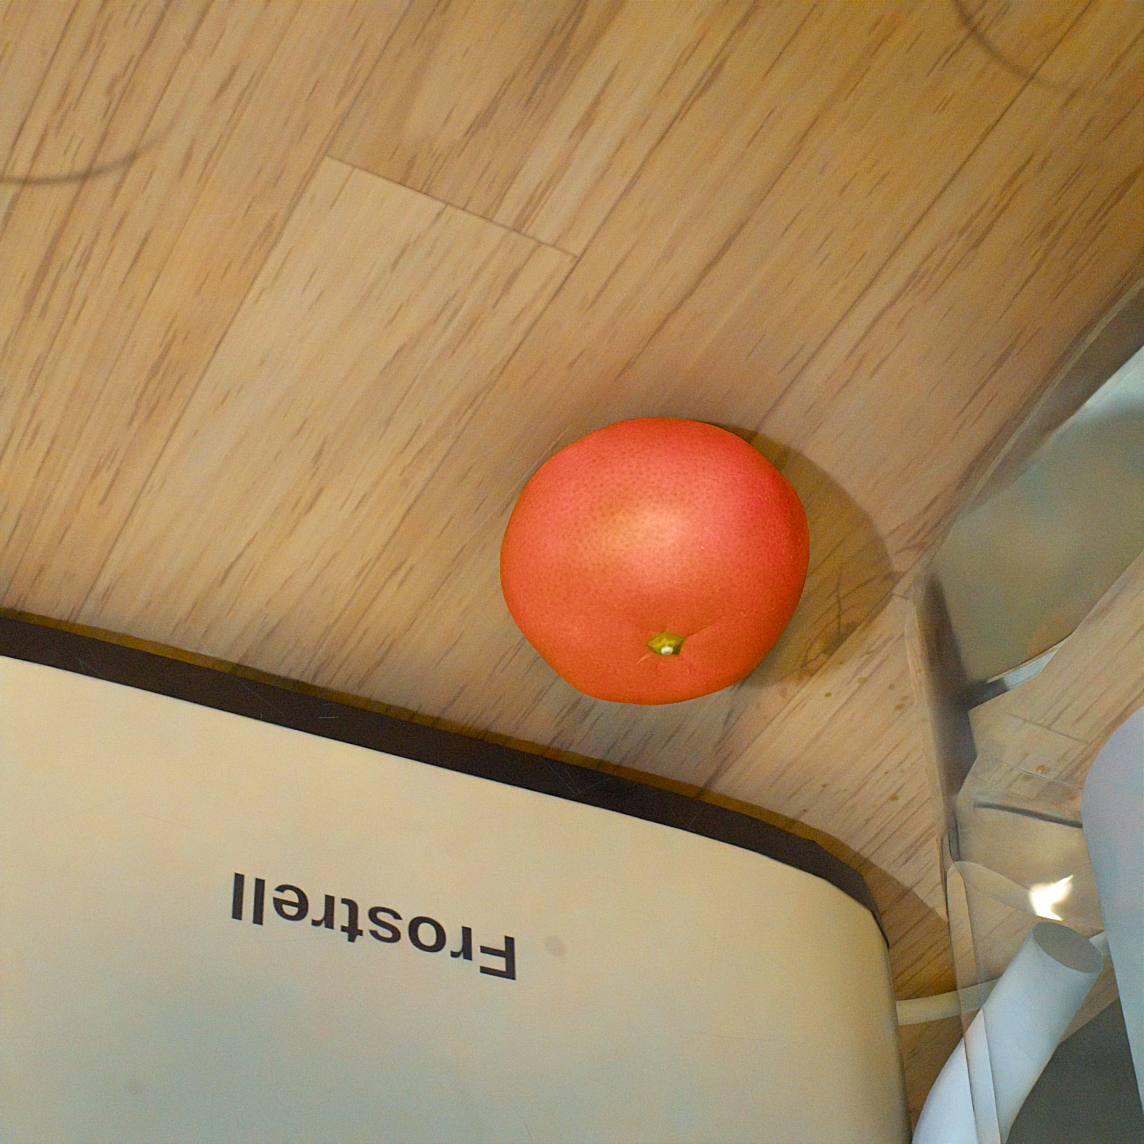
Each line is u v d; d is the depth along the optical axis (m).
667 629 0.339
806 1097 0.381
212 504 0.363
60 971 0.326
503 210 0.321
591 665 0.345
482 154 0.313
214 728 0.374
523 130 0.310
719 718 0.412
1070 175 0.320
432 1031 0.351
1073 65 0.305
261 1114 0.325
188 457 0.355
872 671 0.404
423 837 0.379
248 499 0.363
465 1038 0.353
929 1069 0.518
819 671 0.403
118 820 0.351
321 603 0.383
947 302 0.338
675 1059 0.371
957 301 0.338
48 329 0.333
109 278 0.326
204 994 0.335
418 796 0.385
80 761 0.356
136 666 0.375
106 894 0.340
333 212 0.319
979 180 0.321
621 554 0.330
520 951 0.371
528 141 0.312
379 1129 0.333
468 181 0.317
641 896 0.393
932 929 0.471
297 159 0.312
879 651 0.400
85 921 0.335
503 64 0.302
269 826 0.365
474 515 0.368
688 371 0.347
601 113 0.309
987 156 0.317
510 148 0.313
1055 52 0.303
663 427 0.339
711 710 0.410
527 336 0.340
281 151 0.311
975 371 0.350
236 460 0.356
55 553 0.370
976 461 0.365
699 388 0.350
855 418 0.356
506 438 0.356
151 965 0.335
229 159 0.311
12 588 0.376
